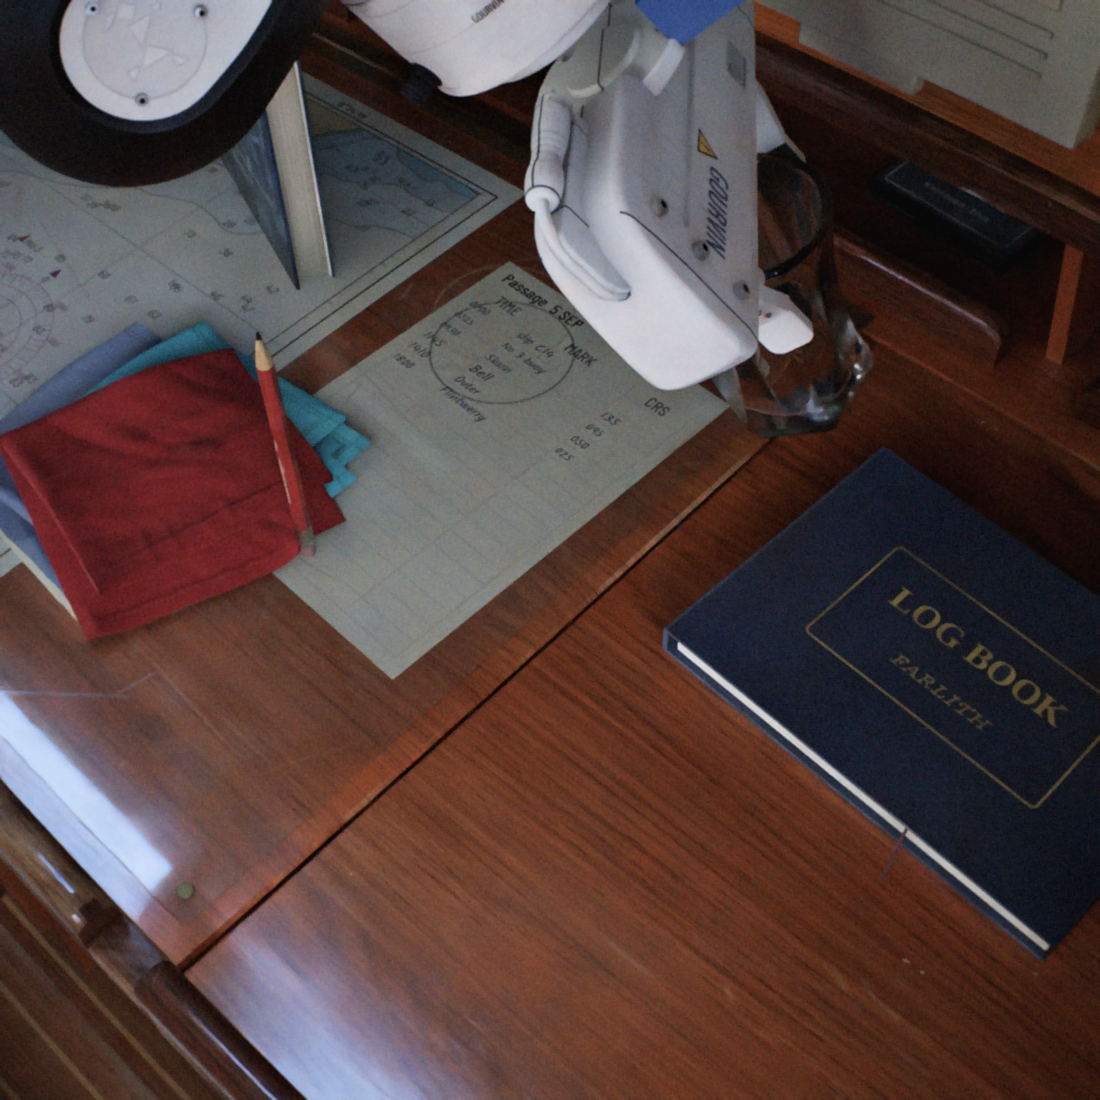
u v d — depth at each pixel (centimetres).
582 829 62.1
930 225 84.4
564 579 70.3
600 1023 56.8
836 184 88.2
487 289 83.0
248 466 73.2
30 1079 138.2
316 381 78.9
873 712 63.3
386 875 61.0
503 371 78.9
